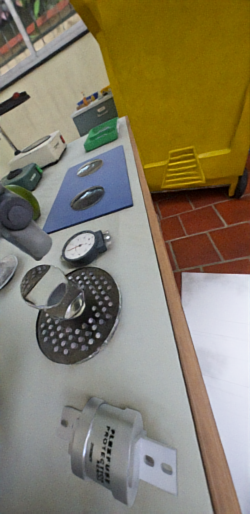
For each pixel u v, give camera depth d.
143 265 0.159
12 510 0.089
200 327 0.175
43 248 0.074
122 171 0.305
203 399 0.089
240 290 0.183
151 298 0.135
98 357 0.122
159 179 1.258
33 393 0.123
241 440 0.121
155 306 0.130
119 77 0.879
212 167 1.052
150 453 0.073
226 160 0.992
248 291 0.179
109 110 1.461
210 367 0.152
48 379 0.125
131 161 0.328
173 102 0.881
